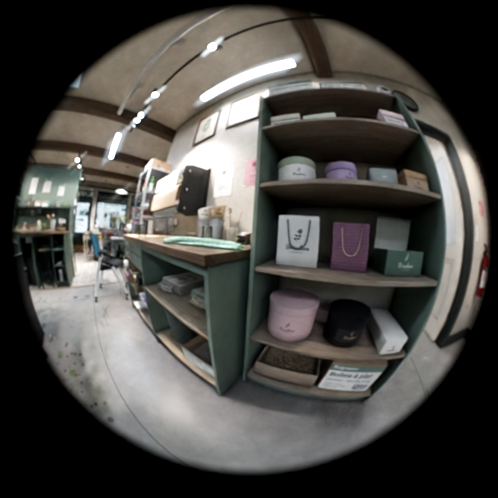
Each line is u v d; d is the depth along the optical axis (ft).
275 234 2.389
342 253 1.593
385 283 0.979
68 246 2.854
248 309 1.794
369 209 1.940
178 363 2.048
